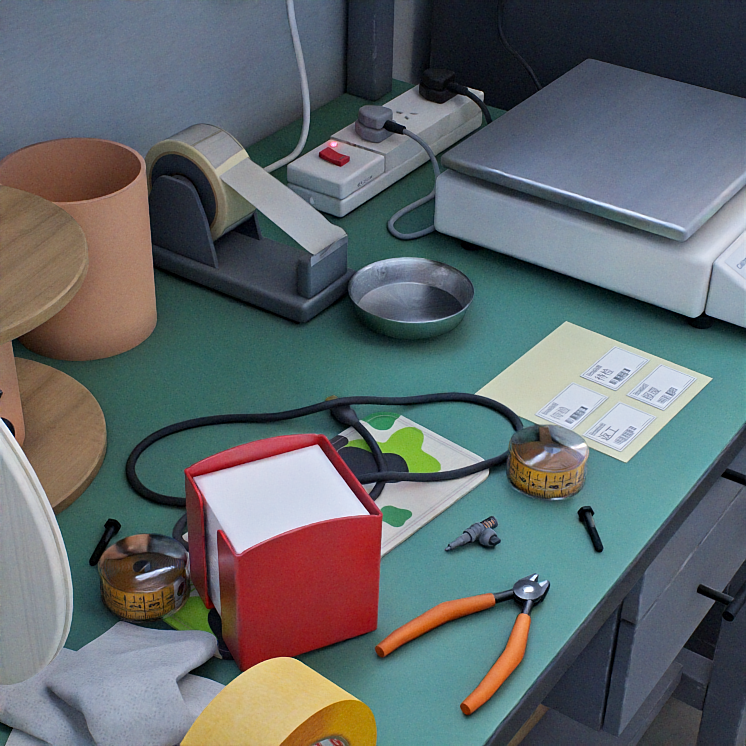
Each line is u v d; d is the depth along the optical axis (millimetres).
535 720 1733
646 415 1191
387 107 1582
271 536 914
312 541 908
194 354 1256
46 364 1239
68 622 779
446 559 1042
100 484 1106
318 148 1497
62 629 778
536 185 1313
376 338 1282
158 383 1219
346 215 1471
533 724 1732
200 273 1335
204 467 963
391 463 1129
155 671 888
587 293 1353
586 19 1658
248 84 1567
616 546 1057
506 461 1139
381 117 1497
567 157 1358
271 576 908
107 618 987
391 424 1171
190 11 1447
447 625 987
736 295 1268
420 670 952
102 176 1277
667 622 1317
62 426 1146
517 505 1094
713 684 1814
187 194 1307
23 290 1003
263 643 935
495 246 1381
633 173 1332
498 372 1241
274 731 746
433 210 1483
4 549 766
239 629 921
